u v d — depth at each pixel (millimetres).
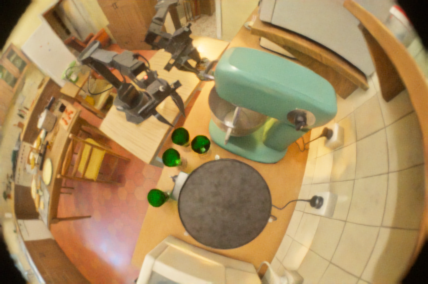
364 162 205
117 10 1135
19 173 707
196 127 594
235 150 526
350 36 148
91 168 1031
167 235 469
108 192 1392
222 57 269
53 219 650
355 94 272
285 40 249
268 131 474
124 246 1188
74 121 848
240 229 400
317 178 406
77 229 1210
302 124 256
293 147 549
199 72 437
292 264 295
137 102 611
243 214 414
